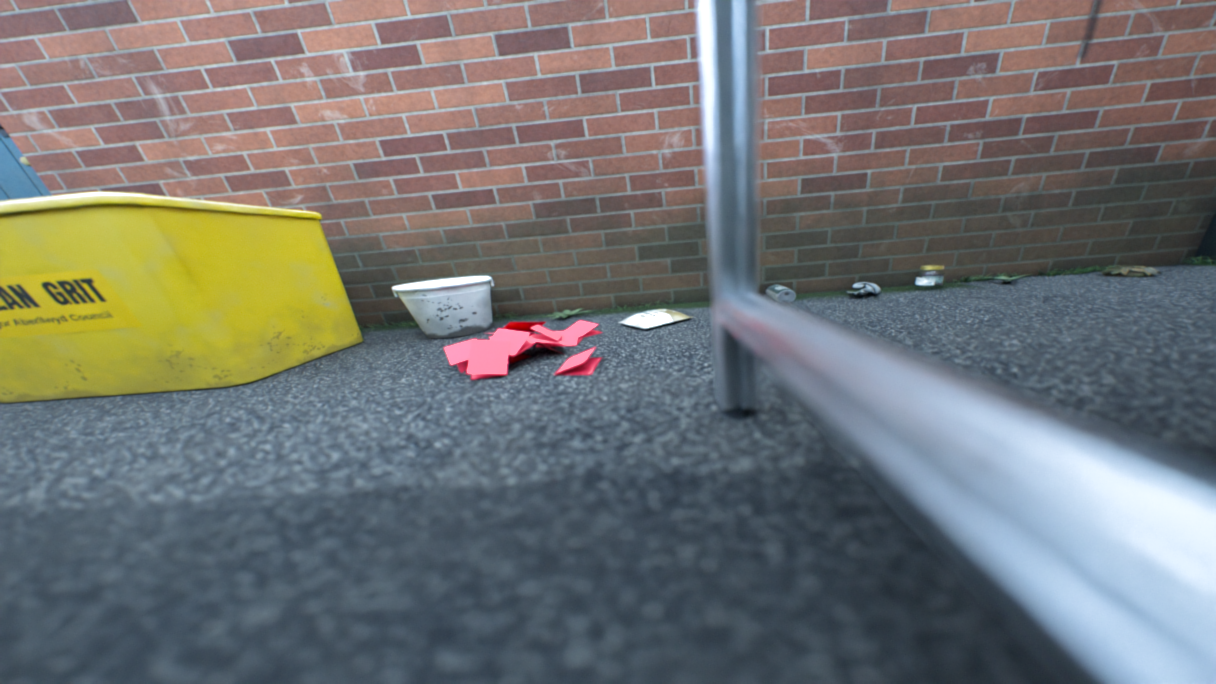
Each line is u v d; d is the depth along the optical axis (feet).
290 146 3.816
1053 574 0.281
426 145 3.794
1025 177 3.836
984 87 3.524
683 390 1.890
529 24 3.378
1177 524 0.259
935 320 2.780
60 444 1.887
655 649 0.700
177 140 3.808
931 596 0.754
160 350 2.468
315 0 3.330
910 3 3.279
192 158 3.876
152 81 3.601
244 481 1.398
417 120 3.704
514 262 4.276
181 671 0.734
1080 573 0.249
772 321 0.886
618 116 3.665
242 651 0.763
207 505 1.268
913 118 3.636
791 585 0.803
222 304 2.524
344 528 1.098
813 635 0.700
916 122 3.649
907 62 3.453
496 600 0.827
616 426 1.575
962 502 0.360
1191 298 2.777
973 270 4.238
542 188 3.946
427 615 0.806
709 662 0.671
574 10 3.333
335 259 4.292
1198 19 3.296
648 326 3.245
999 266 4.215
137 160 3.891
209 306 2.447
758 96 3.580
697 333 3.000
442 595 0.851
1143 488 0.277
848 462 1.203
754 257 1.269
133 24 3.420
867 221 4.036
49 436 2.006
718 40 1.027
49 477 1.557
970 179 3.851
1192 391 1.456
